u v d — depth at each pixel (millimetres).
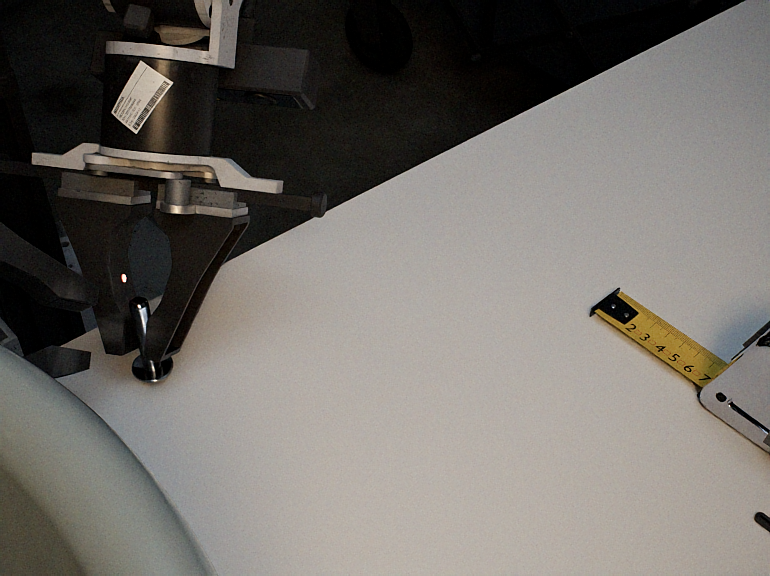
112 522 171
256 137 1987
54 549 187
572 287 598
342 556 468
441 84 2133
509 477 501
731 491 498
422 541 475
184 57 476
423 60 2198
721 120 722
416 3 2372
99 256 507
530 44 1673
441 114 2056
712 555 473
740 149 698
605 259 616
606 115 723
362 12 2069
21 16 2295
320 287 593
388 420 525
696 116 725
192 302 525
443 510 487
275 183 492
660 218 644
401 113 2055
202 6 471
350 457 508
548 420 527
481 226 635
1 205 781
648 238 630
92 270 509
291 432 518
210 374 544
